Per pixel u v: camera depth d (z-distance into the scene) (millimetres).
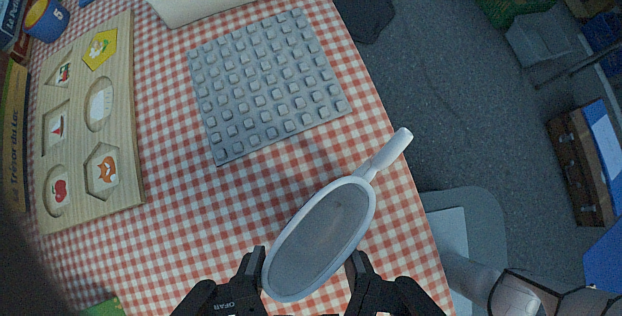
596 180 802
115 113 260
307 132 265
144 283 237
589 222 856
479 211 677
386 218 249
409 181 255
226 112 261
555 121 958
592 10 1141
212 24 292
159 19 298
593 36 1081
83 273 237
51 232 234
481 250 656
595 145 827
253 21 291
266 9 294
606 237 912
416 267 239
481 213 675
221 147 259
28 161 264
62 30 301
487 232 665
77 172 248
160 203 253
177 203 253
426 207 682
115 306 220
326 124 266
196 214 251
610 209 776
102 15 305
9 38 242
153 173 259
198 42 288
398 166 257
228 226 248
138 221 249
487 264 648
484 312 621
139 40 292
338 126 266
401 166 257
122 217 250
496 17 1115
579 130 845
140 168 258
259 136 261
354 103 270
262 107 266
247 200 253
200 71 276
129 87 268
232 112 266
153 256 242
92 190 250
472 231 667
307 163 259
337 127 266
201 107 267
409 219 248
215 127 263
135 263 241
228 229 248
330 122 267
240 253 243
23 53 282
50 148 261
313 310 233
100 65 274
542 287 253
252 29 279
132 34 290
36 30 258
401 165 258
